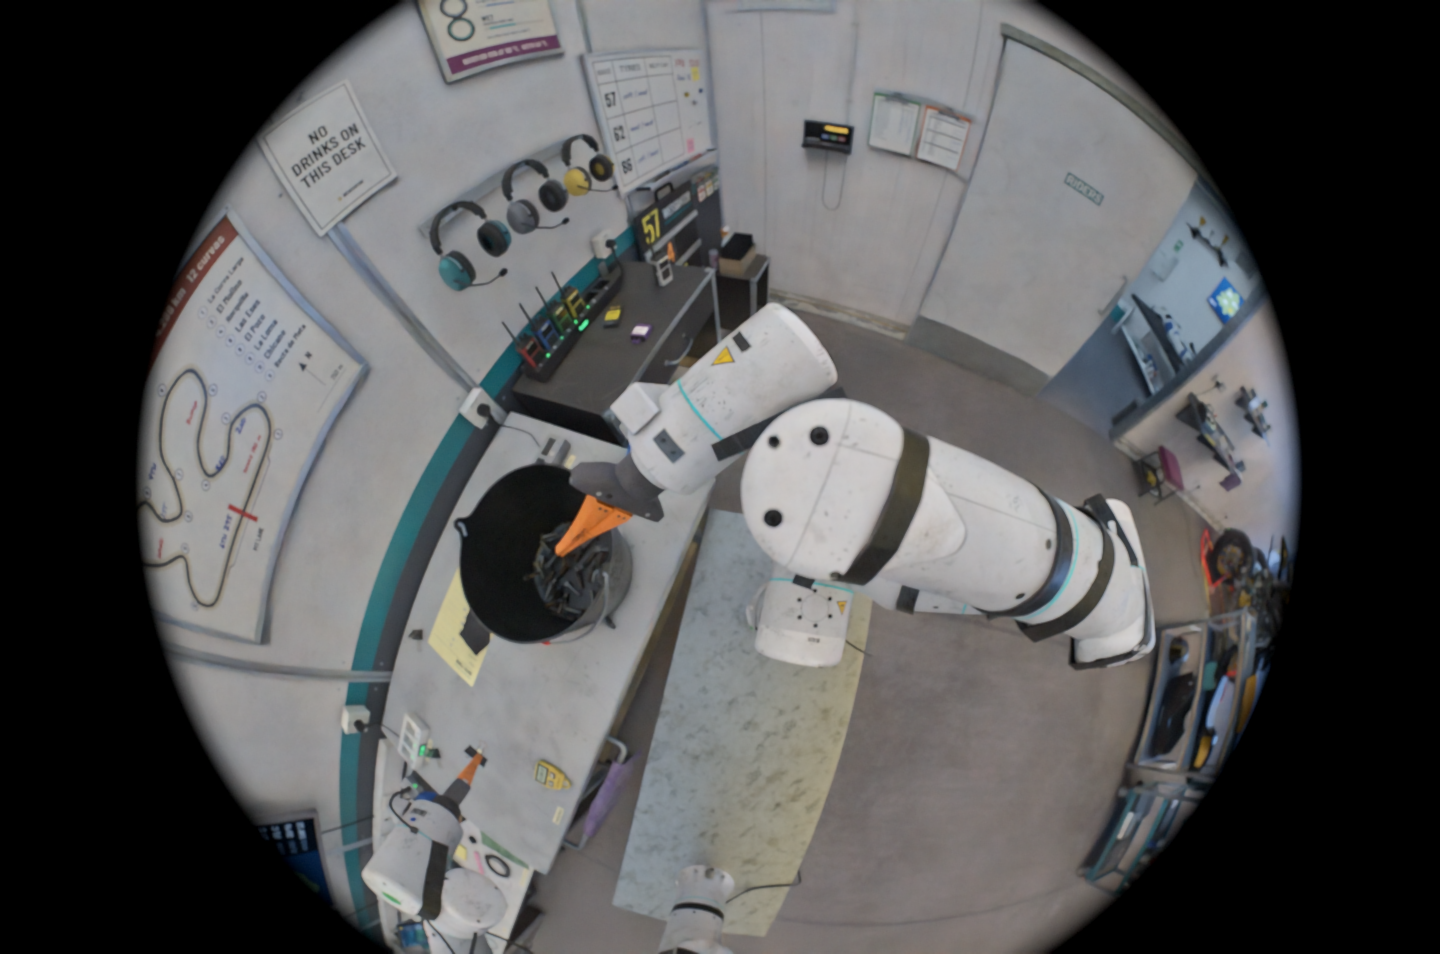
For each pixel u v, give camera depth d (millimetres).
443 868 134
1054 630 161
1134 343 1824
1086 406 1784
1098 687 979
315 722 299
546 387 884
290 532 322
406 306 479
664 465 301
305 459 342
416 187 341
